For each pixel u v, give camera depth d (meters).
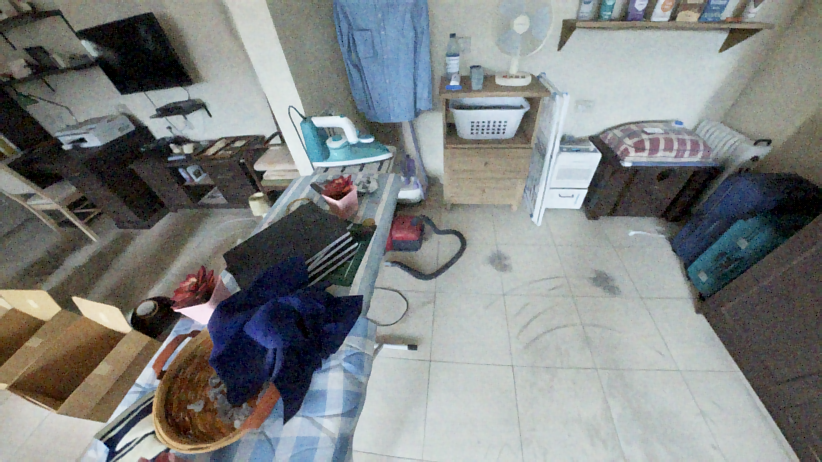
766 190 1.038
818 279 0.760
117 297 1.638
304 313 0.393
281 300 0.387
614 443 0.919
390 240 1.650
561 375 1.122
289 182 1.674
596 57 1.485
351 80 1.410
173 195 2.200
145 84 1.666
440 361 1.222
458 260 1.665
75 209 2.207
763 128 1.366
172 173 2.025
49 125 2.227
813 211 1.031
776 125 1.298
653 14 1.182
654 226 1.734
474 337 1.293
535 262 1.601
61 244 2.152
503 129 1.610
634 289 1.396
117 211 2.077
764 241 0.981
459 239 1.798
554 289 1.450
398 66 1.329
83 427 1.064
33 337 1.094
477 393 1.105
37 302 1.205
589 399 1.039
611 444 0.918
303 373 0.350
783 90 1.255
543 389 1.089
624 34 1.379
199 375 0.360
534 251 1.665
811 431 0.746
